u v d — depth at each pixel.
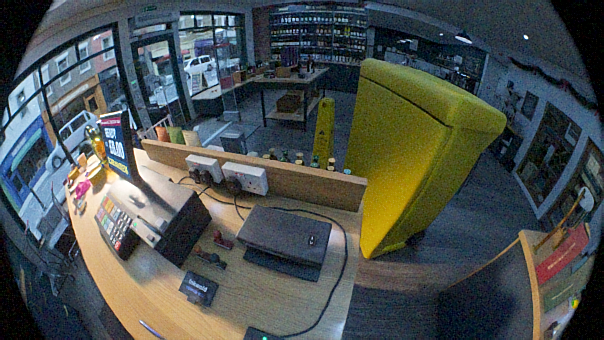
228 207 0.552
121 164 0.398
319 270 0.391
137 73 1.775
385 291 1.071
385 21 5.115
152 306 0.274
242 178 0.527
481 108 0.449
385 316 0.923
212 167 0.552
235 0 2.934
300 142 2.583
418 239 1.265
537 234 0.310
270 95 4.454
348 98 4.316
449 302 0.780
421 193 0.756
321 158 1.675
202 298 0.318
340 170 2.115
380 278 1.156
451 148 0.600
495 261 0.520
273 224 0.390
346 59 4.189
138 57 1.644
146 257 0.380
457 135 0.553
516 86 1.632
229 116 3.161
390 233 1.002
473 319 0.467
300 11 3.502
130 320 0.215
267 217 0.404
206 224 0.483
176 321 0.265
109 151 0.417
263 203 0.568
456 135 0.532
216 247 0.442
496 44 1.739
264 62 5.110
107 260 0.324
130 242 0.376
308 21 3.851
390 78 0.766
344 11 3.213
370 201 1.173
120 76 1.536
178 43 2.304
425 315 0.856
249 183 0.542
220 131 2.924
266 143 2.570
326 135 1.508
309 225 0.389
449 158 0.643
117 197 0.459
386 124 0.892
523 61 1.072
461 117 0.473
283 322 0.307
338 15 3.517
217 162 0.573
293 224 0.390
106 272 0.291
